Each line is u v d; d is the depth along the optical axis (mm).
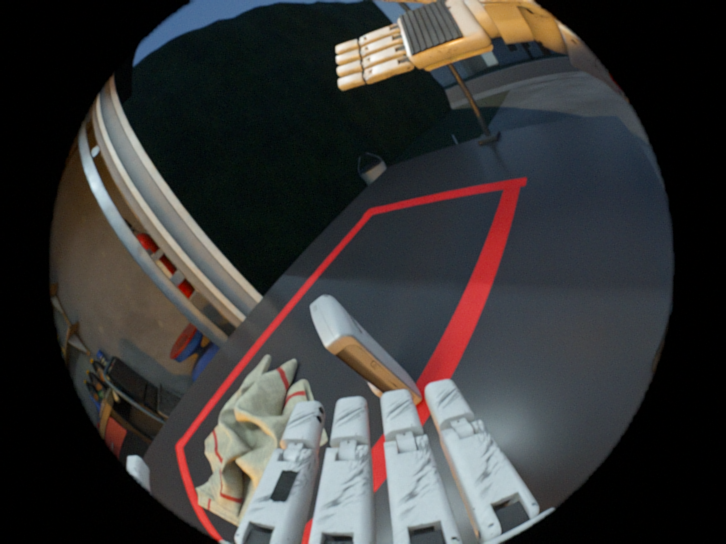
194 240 755
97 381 816
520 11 96
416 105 5156
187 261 718
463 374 206
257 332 518
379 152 4338
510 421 146
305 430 83
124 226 611
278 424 224
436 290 313
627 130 234
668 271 87
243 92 2803
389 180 801
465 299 273
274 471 59
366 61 222
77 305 842
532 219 292
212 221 2656
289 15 2942
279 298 586
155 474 270
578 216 238
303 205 3463
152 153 2053
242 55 2627
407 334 286
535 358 171
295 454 70
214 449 276
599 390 108
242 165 2901
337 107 3785
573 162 310
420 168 722
